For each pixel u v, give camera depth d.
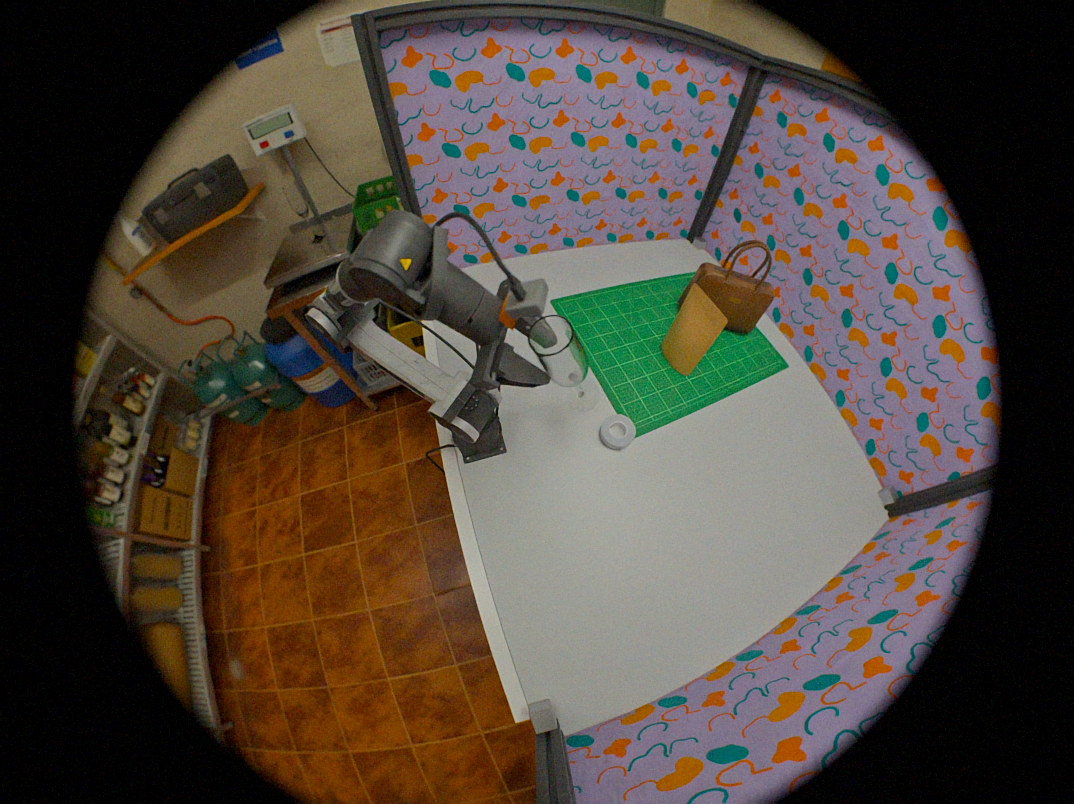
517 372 0.321
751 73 0.434
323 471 1.361
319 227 0.897
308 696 0.819
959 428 0.307
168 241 0.560
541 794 0.185
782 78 0.391
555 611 0.436
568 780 0.207
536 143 0.582
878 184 0.337
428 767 0.724
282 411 1.530
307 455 1.400
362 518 1.257
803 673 0.244
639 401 0.629
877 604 0.264
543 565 0.474
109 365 0.829
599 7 0.299
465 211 0.698
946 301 0.291
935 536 0.279
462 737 0.810
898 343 0.423
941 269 0.281
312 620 1.002
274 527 1.196
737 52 0.378
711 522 0.504
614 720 0.336
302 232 0.892
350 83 0.616
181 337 1.037
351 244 0.848
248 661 0.844
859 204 0.400
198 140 0.487
